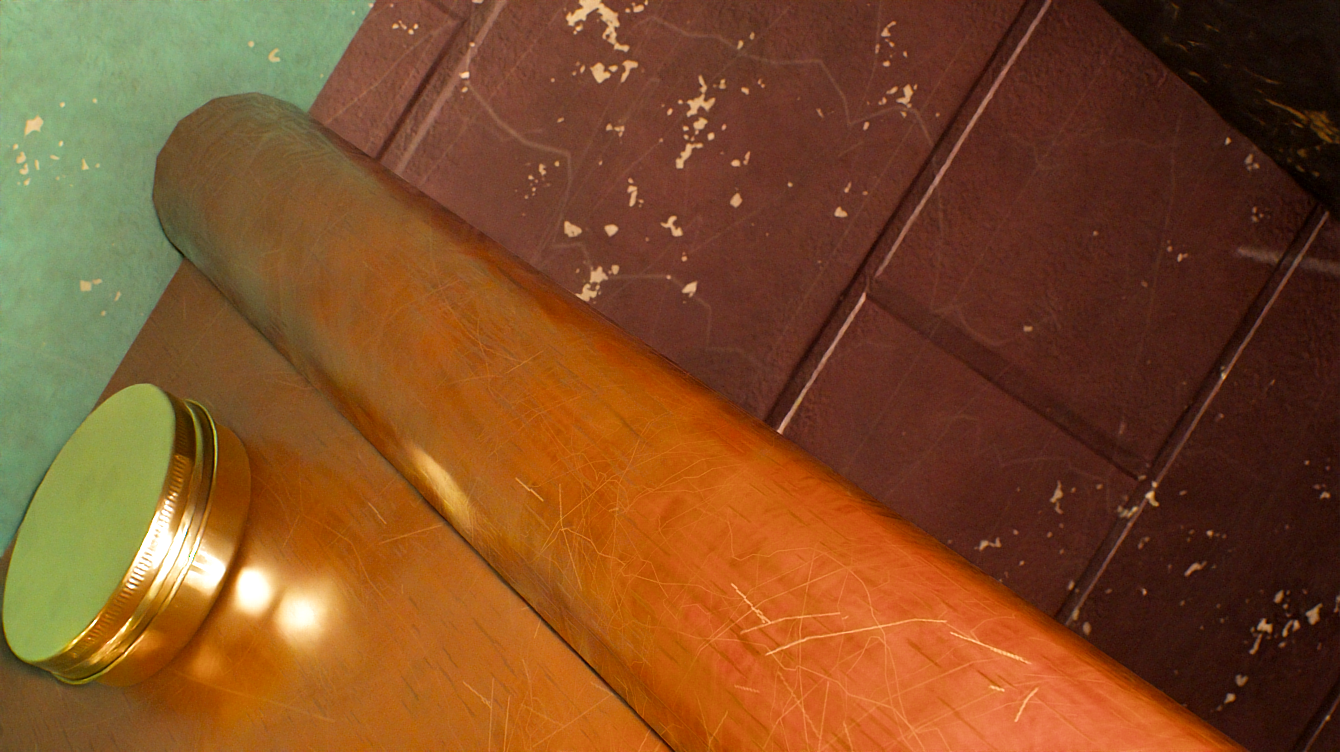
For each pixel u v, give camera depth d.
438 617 0.445
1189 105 0.852
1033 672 0.300
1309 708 1.026
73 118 0.632
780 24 0.743
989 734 0.291
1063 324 0.859
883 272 0.804
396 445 0.461
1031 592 0.903
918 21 0.772
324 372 0.501
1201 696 0.982
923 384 0.833
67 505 0.549
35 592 0.540
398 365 0.459
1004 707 0.293
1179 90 0.846
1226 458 0.935
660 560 0.359
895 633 0.315
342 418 0.517
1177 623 0.956
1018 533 0.887
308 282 0.511
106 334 0.660
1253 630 0.984
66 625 0.517
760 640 0.331
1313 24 0.670
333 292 0.498
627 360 0.418
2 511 0.663
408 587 0.459
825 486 0.361
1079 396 0.877
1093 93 0.825
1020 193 0.824
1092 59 0.818
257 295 0.542
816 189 0.775
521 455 0.406
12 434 0.656
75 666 0.522
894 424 0.832
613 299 0.748
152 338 0.629
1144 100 0.839
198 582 0.517
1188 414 0.913
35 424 0.659
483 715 0.417
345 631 0.471
